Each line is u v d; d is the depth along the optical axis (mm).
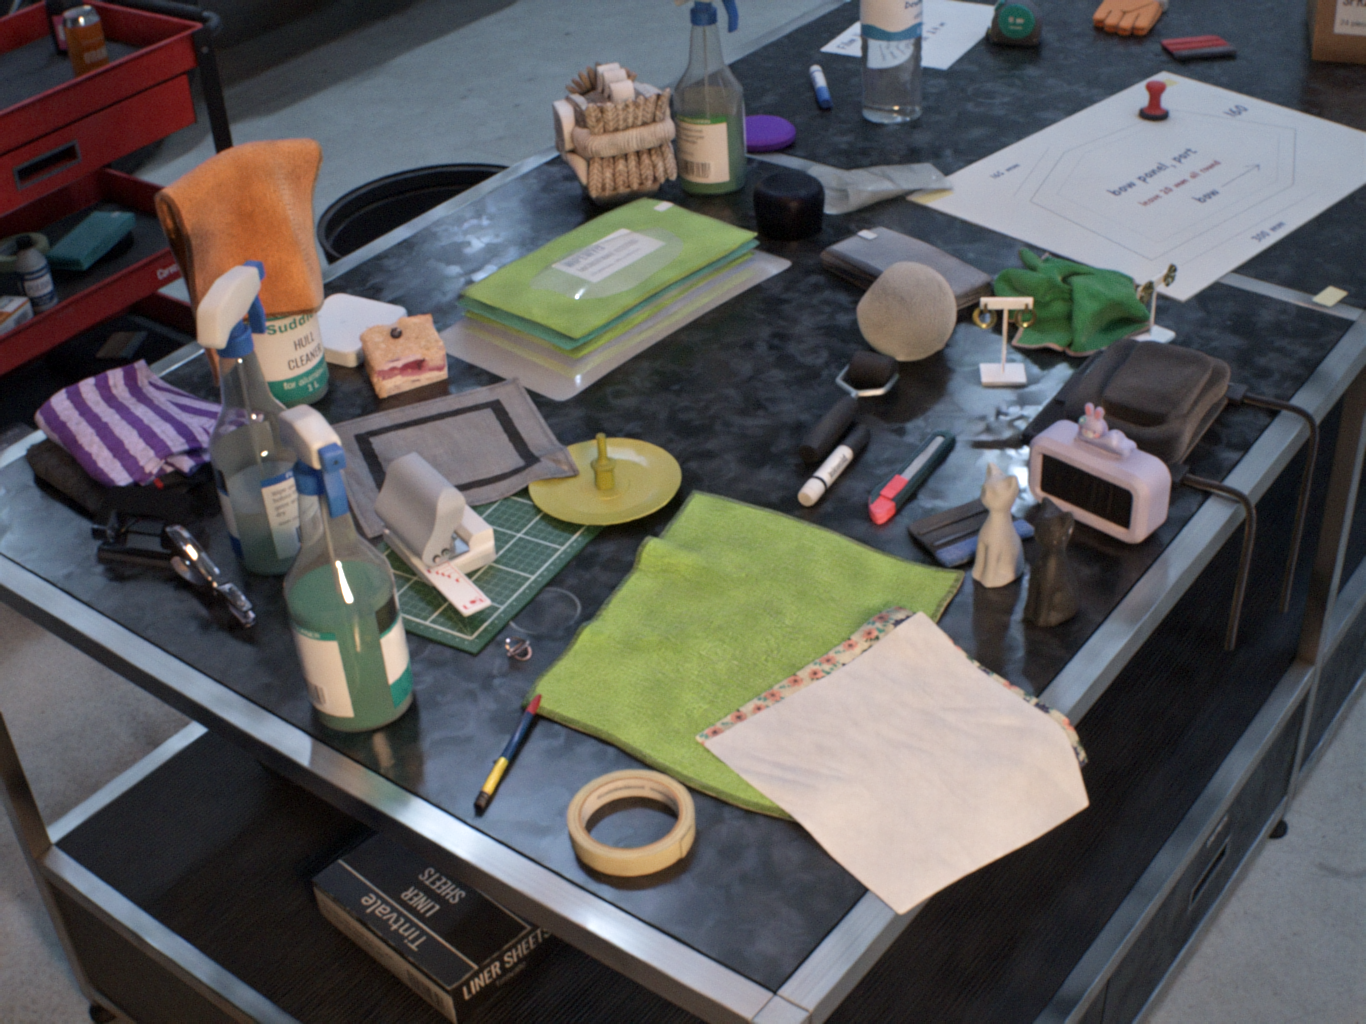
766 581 1603
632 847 1346
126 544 1701
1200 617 2305
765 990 1224
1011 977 1839
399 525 1636
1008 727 1424
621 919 1287
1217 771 2067
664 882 1314
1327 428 2655
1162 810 2023
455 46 5195
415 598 1616
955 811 1351
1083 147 2345
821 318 2002
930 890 1288
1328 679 2327
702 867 1325
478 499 1738
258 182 1774
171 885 2023
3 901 2448
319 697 1460
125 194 3422
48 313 2932
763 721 1445
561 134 2227
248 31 5469
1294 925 2265
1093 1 2837
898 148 2379
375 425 1872
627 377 1921
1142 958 1978
